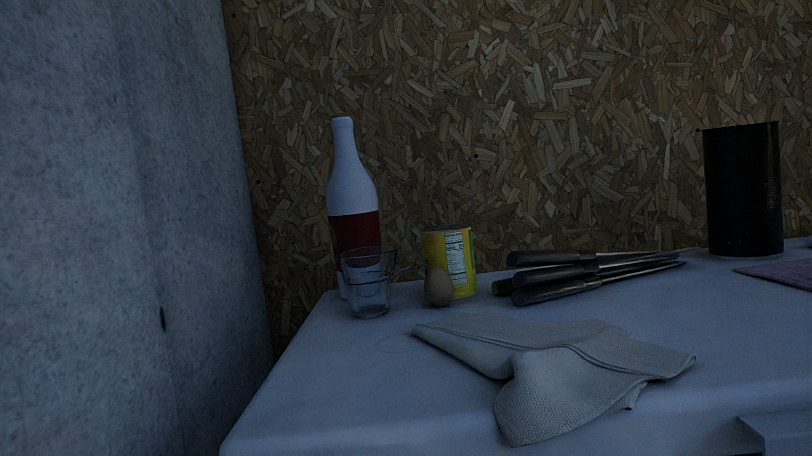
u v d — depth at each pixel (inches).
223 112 36.60
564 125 39.45
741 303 24.50
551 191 39.98
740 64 38.86
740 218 31.71
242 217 38.05
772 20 38.50
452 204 40.16
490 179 39.93
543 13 38.60
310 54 39.06
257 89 39.37
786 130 39.34
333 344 25.51
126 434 21.04
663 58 38.86
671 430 16.58
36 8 18.62
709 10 38.47
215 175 33.76
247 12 38.78
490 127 39.51
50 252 17.91
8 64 16.98
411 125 39.55
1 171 16.18
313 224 40.42
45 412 16.85
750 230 31.57
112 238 21.63
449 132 39.58
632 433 16.60
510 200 40.09
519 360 17.16
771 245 31.53
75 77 20.40
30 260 16.96
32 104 17.87
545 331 22.92
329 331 27.69
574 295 29.00
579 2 38.49
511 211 40.18
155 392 23.57
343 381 20.85
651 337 21.65
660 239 40.30
